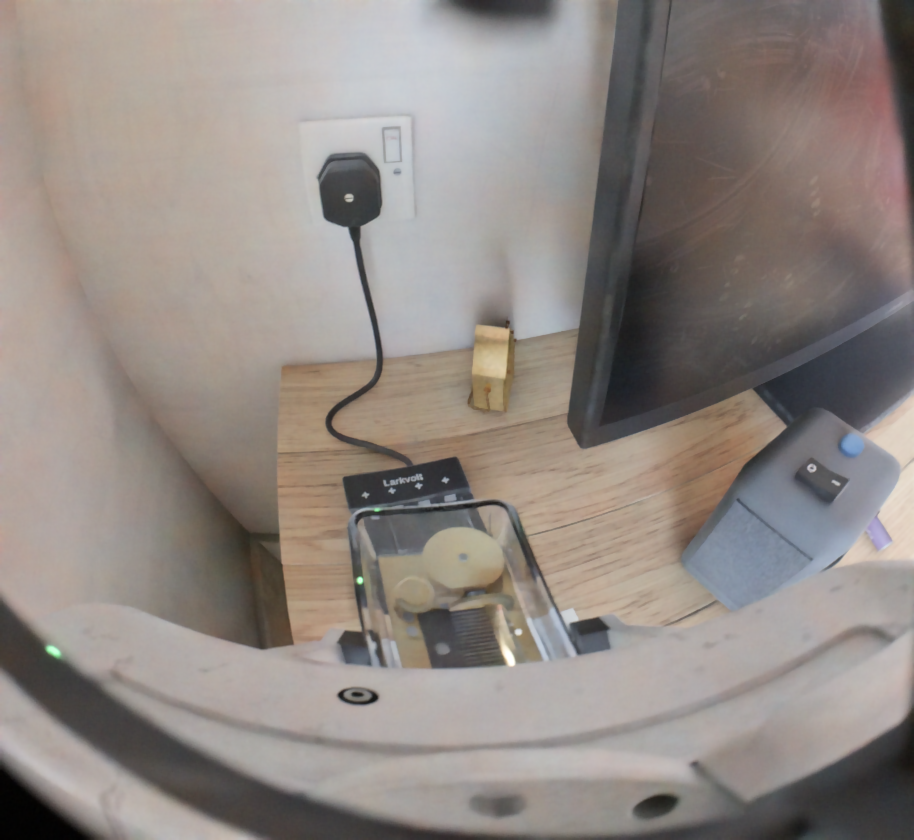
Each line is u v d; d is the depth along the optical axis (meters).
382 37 0.315
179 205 0.285
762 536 0.173
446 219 0.387
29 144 0.195
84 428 0.188
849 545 0.142
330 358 0.388
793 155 0.251
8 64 0.162
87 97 0.223
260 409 0.375
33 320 0.167
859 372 0.408
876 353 0.433
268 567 0.405
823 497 0.164
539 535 0.262
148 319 0.295
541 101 0.382
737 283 0.274
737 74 0.214
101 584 0.097
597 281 0.244
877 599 0.052
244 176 0.304
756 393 0.404
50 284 0.203
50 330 0.187
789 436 0.205
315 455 0.287
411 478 0.267
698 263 0.251
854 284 0.351
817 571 0.149
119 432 0.241
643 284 0.240
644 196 0.218
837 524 0.149
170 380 0.320
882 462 0.178
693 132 0.216
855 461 0.182
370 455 0.303
